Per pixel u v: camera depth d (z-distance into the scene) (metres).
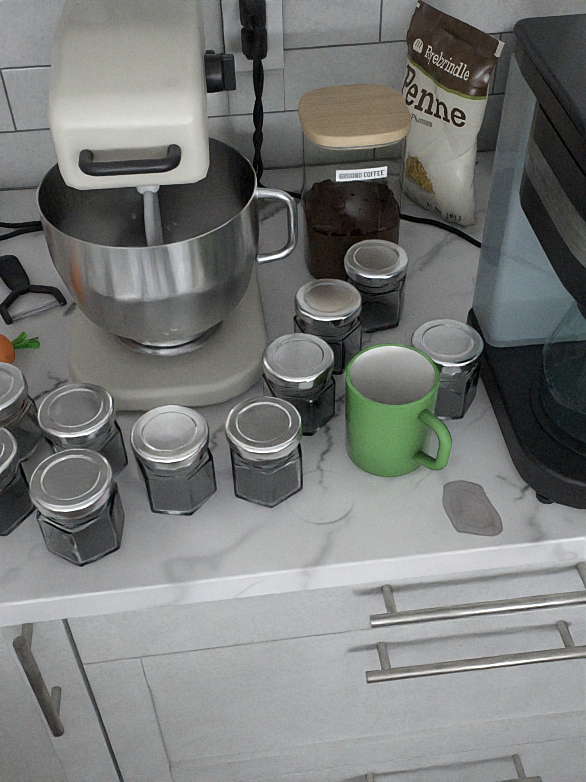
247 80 1.120
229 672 0.939
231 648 0.907
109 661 0.897
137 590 0.742
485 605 0.840
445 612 0.836
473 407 0.882
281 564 0.754
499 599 0.904
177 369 0.880
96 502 0.711
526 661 0.916
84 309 0.842
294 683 0.990
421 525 0.780
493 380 0.855
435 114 1.038
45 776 1.069
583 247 0.620
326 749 1.094
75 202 0.894
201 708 1.003
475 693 1.059
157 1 0.776
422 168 1.083
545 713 1.118
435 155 1.060
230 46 1.078
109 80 0.694
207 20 1.063
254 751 1.093
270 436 0.753
